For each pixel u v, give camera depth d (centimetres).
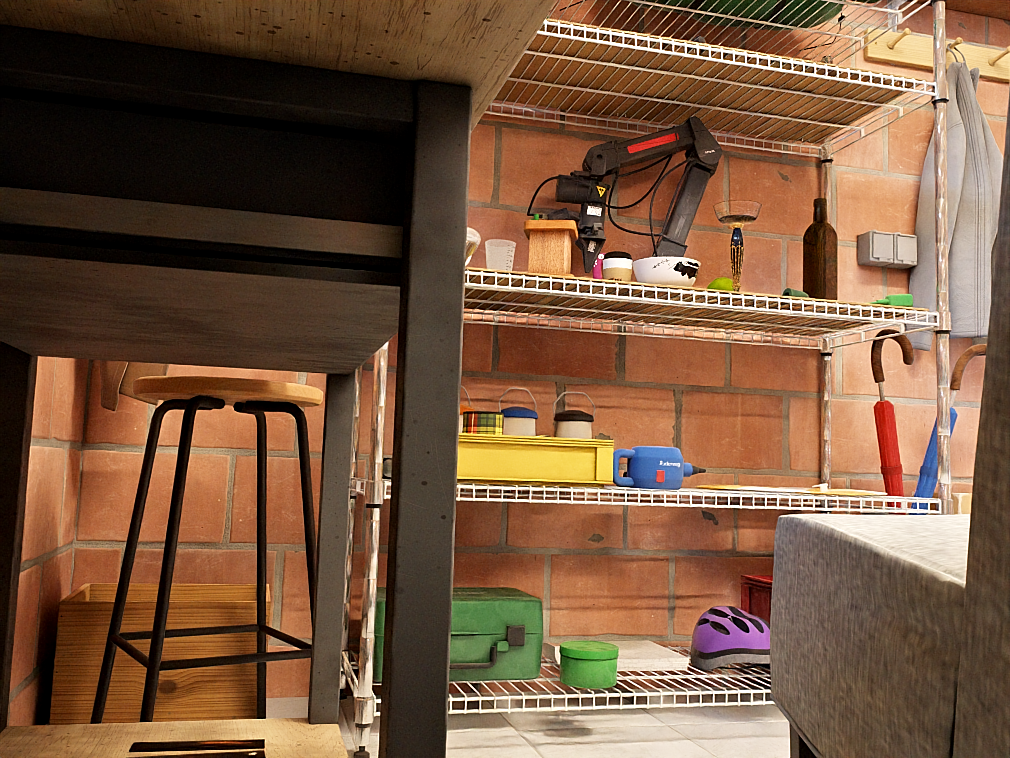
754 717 197.8
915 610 50.6
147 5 56.4
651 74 204.0
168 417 199.7
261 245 66.3
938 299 198.5
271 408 153.5
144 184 65.1
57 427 170.0
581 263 226.3
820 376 240.1
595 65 200.3
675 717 195.5
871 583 58.4
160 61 61.7
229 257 67.6
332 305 76.9
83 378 191.9
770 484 233.9
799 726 76.5
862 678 58.9
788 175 242.9
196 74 62.2
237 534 201.1
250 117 74.2
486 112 221.6
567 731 182.0
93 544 194.0
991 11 259.8
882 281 247.4
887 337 215.7
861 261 243.7
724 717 196.9
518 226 223.2
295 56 62.7
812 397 239.1
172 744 117.4
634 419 226.2
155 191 65.3
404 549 62.4
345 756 116.3
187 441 141.3
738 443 232.6
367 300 74.0
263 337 98.2
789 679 80.4
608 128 229.2
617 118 232.0
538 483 175.3
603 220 214.3
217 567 199.4
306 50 61.8
